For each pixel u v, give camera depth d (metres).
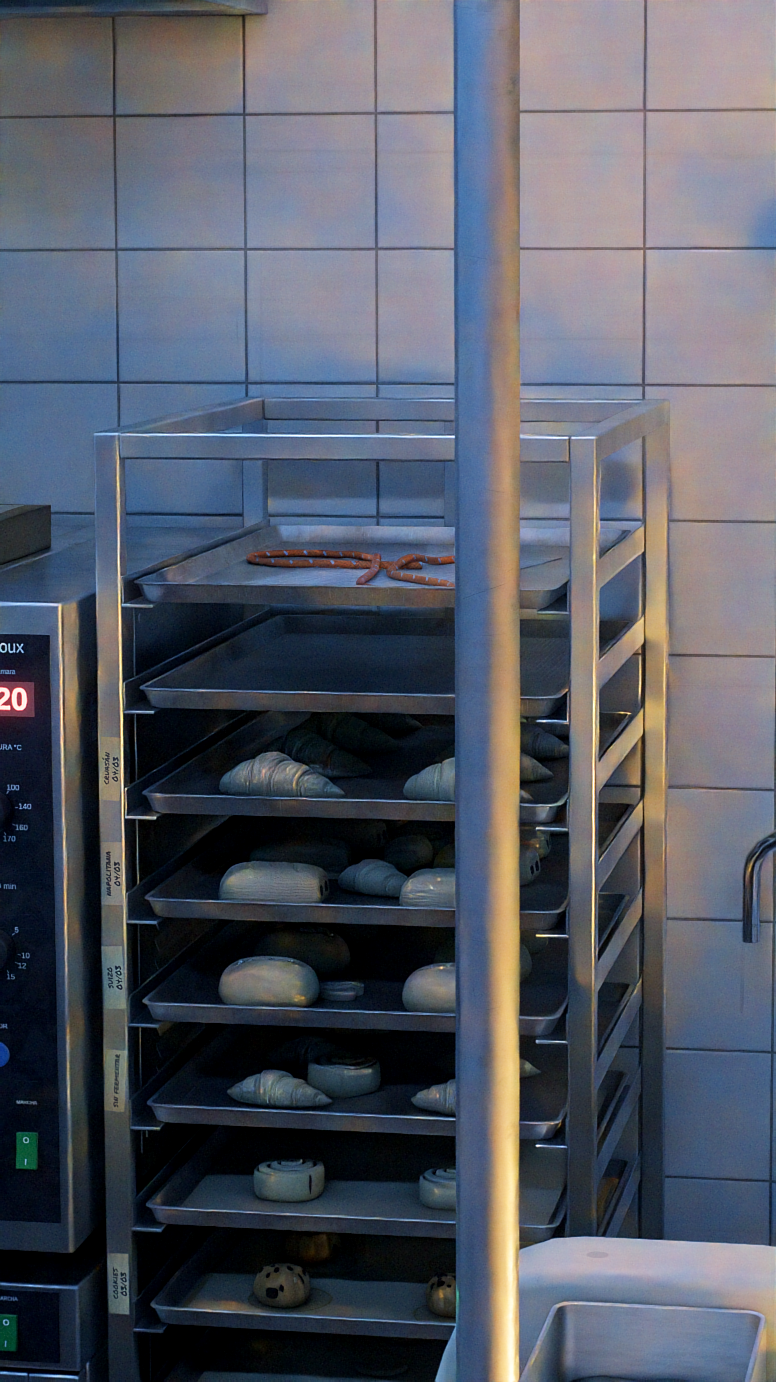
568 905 3.161
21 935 3.179
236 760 3.542
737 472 3.791
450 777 3.231
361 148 3.820
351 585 3.166
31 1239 3.219
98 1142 3.291
